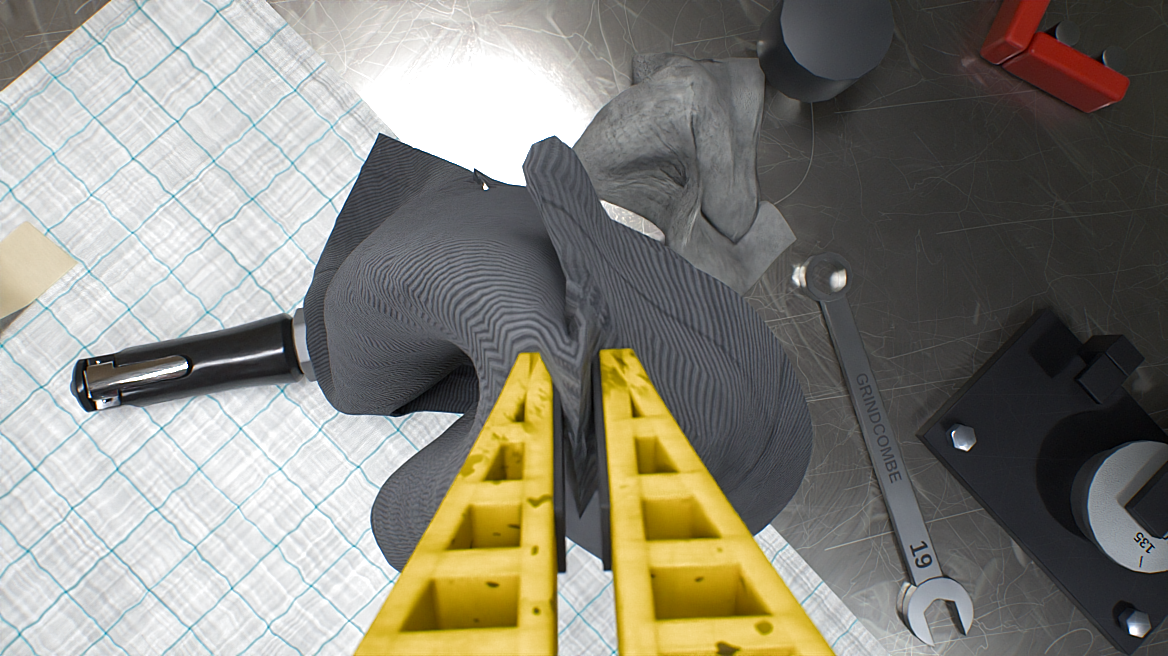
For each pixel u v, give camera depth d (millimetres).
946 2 602
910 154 595
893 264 591
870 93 594
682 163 550
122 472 536
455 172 523
